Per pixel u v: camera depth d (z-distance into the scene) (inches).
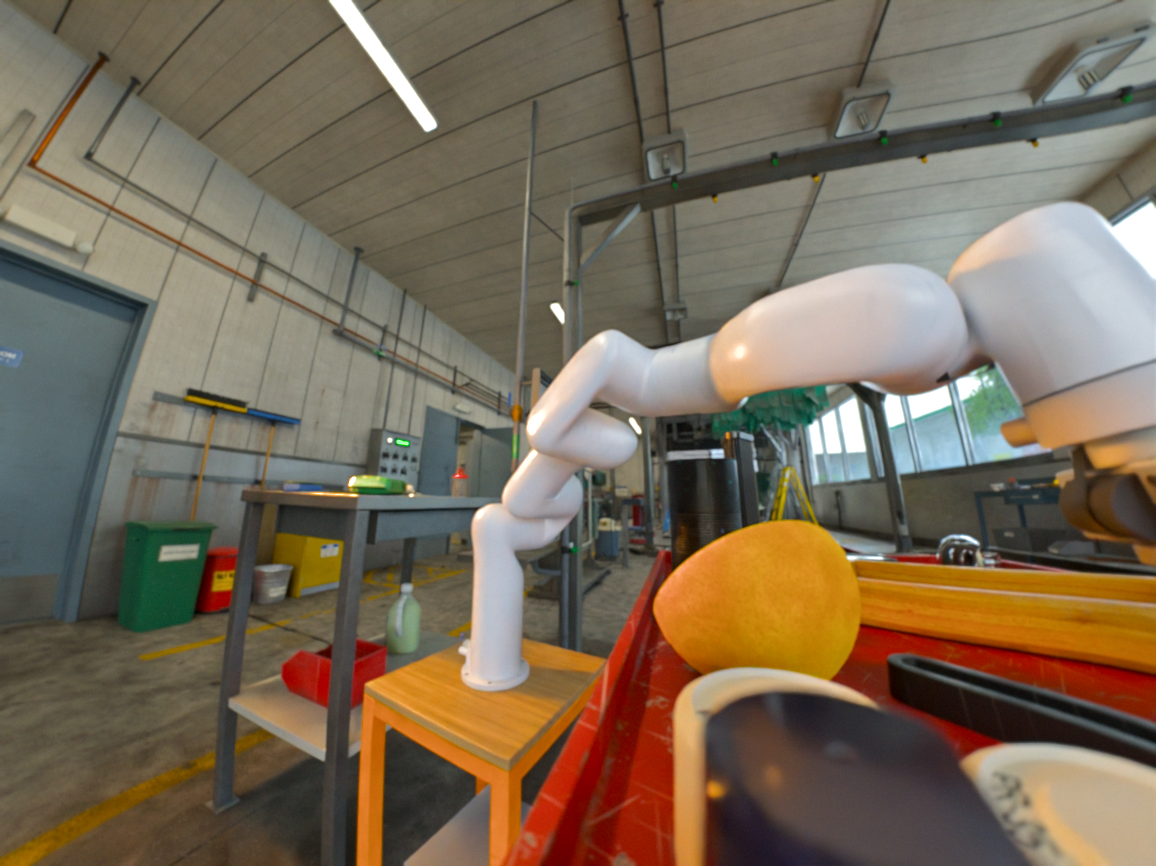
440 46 74.29
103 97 70.51
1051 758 3.09
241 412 102.18
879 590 12.93
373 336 156.83
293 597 100.70
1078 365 5.40
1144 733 4.73
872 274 7.24
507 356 259.02
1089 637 8.12
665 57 76.34
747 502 22.17
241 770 33.78
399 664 42.33
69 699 39.56
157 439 82.88
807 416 203.52
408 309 179.64
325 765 25.14
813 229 128.41
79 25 61.13
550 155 103.21
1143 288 4.85
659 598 9.91
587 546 151.25
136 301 80.01
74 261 67.78
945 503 186.28
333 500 30.77
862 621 13.21
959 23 61.79
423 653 45.93
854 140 65.24
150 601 66.29
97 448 73.51
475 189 115.62
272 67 75.42
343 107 86.95
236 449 101.48
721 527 16.75
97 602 67.94
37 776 27.88
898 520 173.42
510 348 244.97
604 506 490.25
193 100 80.33
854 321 7.36
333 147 98.36
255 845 25.35
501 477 227.96
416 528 39.72
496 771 15.04
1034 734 5.42
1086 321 5.29
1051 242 5.70
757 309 9.67
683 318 192.38
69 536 68.08
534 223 131.11
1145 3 55.51
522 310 70.92
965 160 93.16
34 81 59.91
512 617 23.00
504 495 23.47
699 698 5.25
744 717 1.99
